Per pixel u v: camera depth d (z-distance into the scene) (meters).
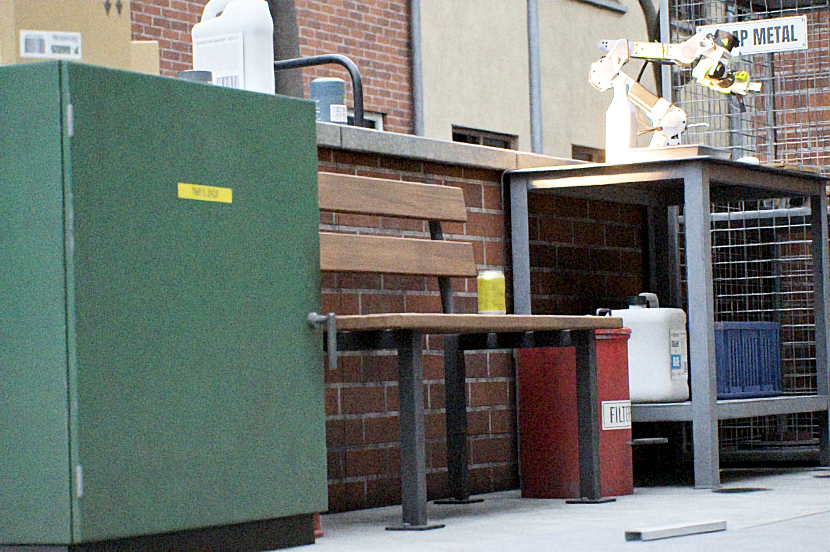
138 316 4.087
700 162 6.215
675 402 6.493
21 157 3.985
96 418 3.969
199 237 4.263
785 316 8.409
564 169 6.395
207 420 4.259
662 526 4.478
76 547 3.954
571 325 5.560
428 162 6.119
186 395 4.205
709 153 6.371
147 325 4.110
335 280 5.677
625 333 6.152
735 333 6.773
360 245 5.526
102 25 4.157
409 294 5.995
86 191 3.973
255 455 4.393
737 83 6.803
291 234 4.540
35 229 3.968
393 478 5.881
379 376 5.843
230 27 5.464
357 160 5.795
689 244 6.226
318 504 4.582
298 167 4.573
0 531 3.992
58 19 4.116
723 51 6.721
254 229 4.425
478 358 6.313
